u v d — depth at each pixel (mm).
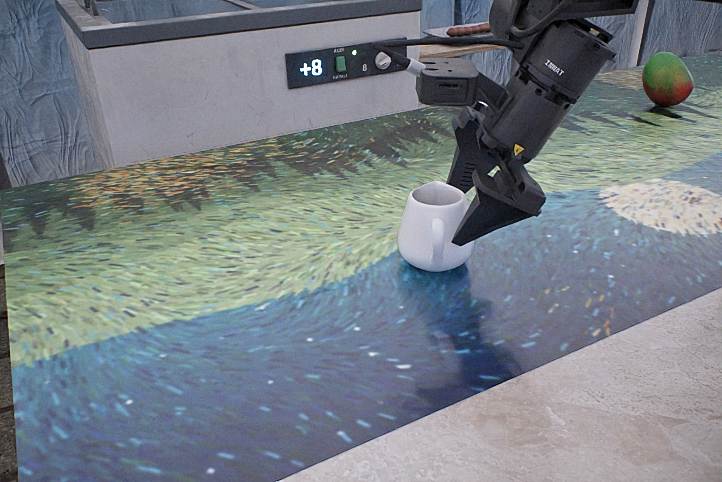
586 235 649
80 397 455
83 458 404
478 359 480
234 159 868
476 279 580
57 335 521
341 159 858
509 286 569
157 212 725
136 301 563
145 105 1207
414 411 433
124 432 423
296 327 522
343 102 1412
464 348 492
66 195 775
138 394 456
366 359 484
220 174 821
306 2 1792
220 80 1256
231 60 1249
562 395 444
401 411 434
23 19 1786
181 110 1244
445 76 488
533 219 684
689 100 1055
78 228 694
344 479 385
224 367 480
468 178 610
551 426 419
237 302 557
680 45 3212
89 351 501
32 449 412
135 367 482
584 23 497
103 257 635
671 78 982
